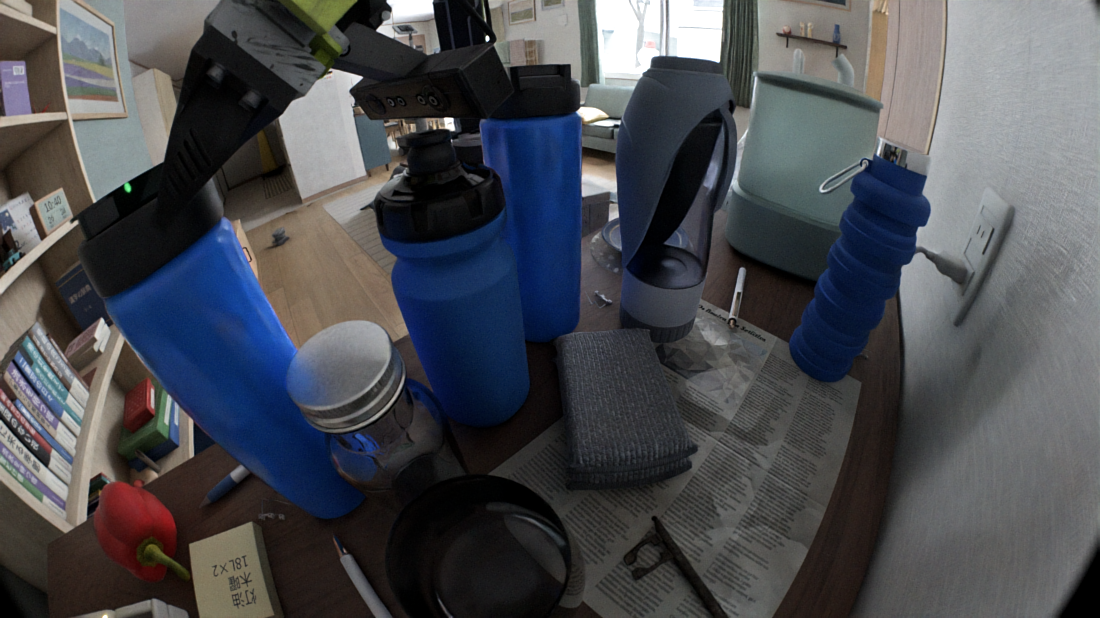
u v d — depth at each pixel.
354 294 1.767
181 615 0.065
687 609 0.125
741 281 0.365
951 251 0.195
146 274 0.069
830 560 0.121
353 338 0.128
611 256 0.435
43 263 0.253
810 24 1.945
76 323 0.370
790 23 2.132
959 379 0.124
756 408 0.236
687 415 0.242
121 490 0.090
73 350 0.282
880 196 0.159
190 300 0.087
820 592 0.106
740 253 0.433
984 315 0.113
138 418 0.428
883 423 0.190
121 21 0.611
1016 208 0.083
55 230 0.230
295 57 0.070
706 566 0.145
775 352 0.282
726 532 0.161
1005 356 0.076
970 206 0.161
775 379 0.257
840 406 0.218
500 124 0.212
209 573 0.105
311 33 0.068
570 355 0.261
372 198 3.062
